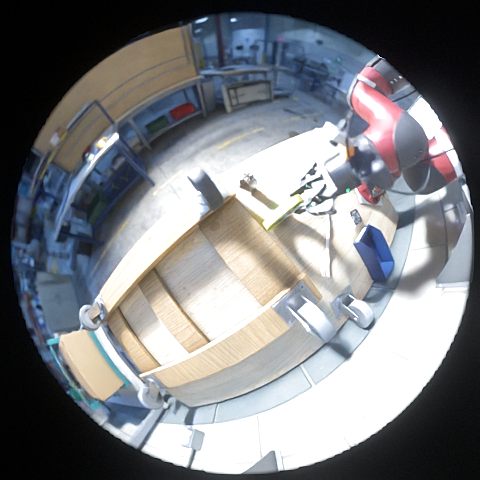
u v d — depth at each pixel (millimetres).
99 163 1661
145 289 336
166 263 374
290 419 111
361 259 368
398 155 67
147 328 336
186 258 376
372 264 324
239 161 1453
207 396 283
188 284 364
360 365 149
